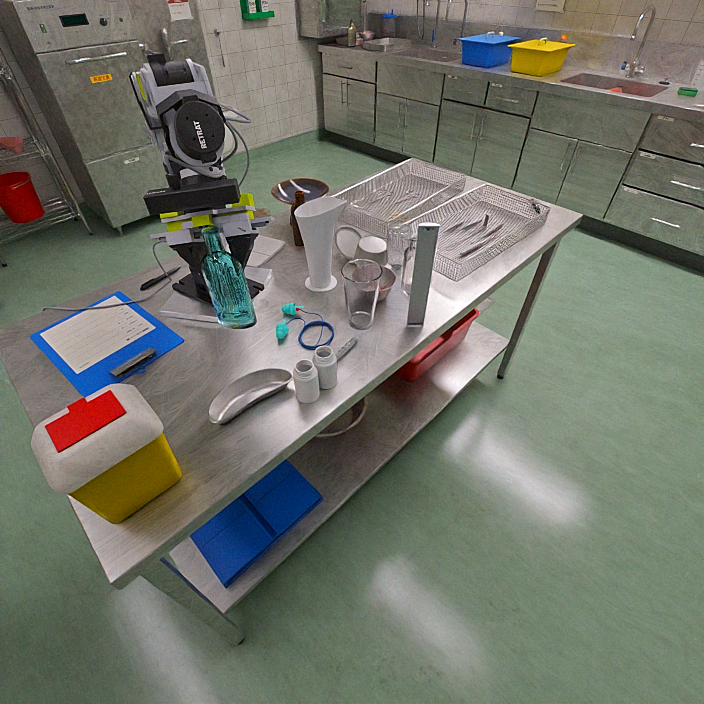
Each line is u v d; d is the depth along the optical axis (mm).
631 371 1967
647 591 1286
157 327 942
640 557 1361
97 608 1266
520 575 1328
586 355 2047
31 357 879
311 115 4201
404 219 1245
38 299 2421
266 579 1327
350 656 1177
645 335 2150
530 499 1513
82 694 1114
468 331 1858
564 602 1269
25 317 2301
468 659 1169
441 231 1252
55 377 837
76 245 2870
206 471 683
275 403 785
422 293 874
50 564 1359
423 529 1439
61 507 1502
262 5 3242
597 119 2494
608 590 1291
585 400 1843
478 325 1887
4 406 1844
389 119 3610
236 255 626
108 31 2253
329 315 972
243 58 3428
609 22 2706
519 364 2007
